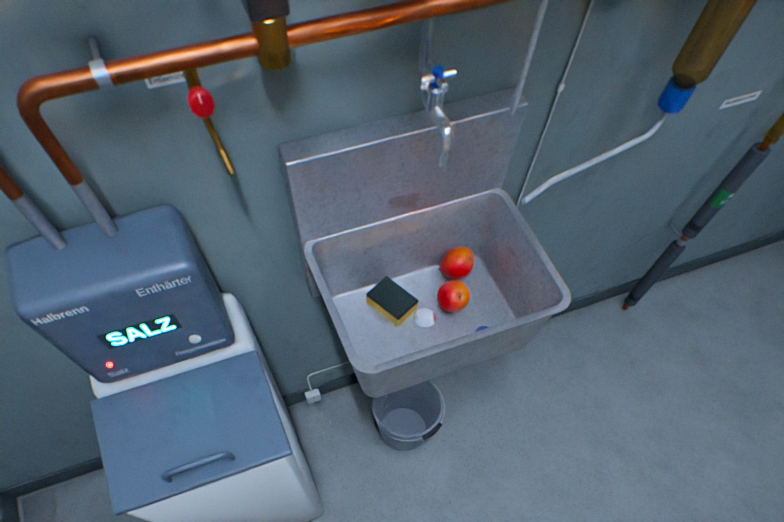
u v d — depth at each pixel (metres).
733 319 1.775
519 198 1.076
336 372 1.520
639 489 1.532
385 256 1.002
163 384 0.883
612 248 1.461
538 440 1.580
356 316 1.036
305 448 1.544
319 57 0.655
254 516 1.149
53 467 1.393
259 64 0.635
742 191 1.443
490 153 0.867
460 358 0.933
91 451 1.392
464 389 1.637
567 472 1.544
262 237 0.906
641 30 0.807
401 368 0.861
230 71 0.630
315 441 1.554
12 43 0.525
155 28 0.560
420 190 0.885
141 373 0.878
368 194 0.847
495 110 0.790
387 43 0.672
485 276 1.085
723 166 1.280
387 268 1.036
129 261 0.685
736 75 0.988
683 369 1.693
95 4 0.521
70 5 0.515
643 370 1.686
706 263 1.835
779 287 1.833
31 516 1.441
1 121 0.586
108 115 0.623
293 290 1.079
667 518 1.502
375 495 1.497
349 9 0.617
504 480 1.528
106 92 0.599
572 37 0.771
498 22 0.704
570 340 1.720
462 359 0.943
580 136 0.979
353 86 0.709
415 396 1.516
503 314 1.050
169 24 0.561
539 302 0.947
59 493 1.468
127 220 0.711
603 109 0.936
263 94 0.672
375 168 0.802
